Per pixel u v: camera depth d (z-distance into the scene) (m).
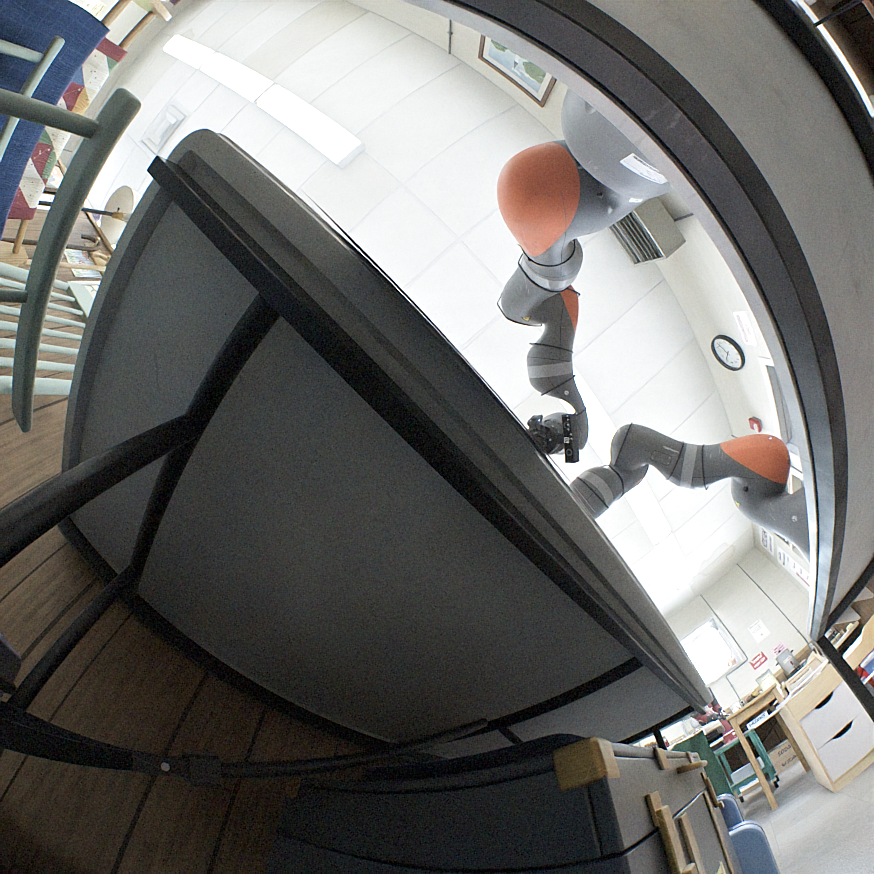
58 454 0.375
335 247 0.195
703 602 3.147
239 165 0.162
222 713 0.381
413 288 2.030
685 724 2.084
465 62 1.282
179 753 0.253
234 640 0.410
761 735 1.246
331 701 0.477
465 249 1.927
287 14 0.878
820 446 0.129
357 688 0.443
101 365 0.237
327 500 0.292
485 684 0.426
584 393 2.194
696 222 1.212
